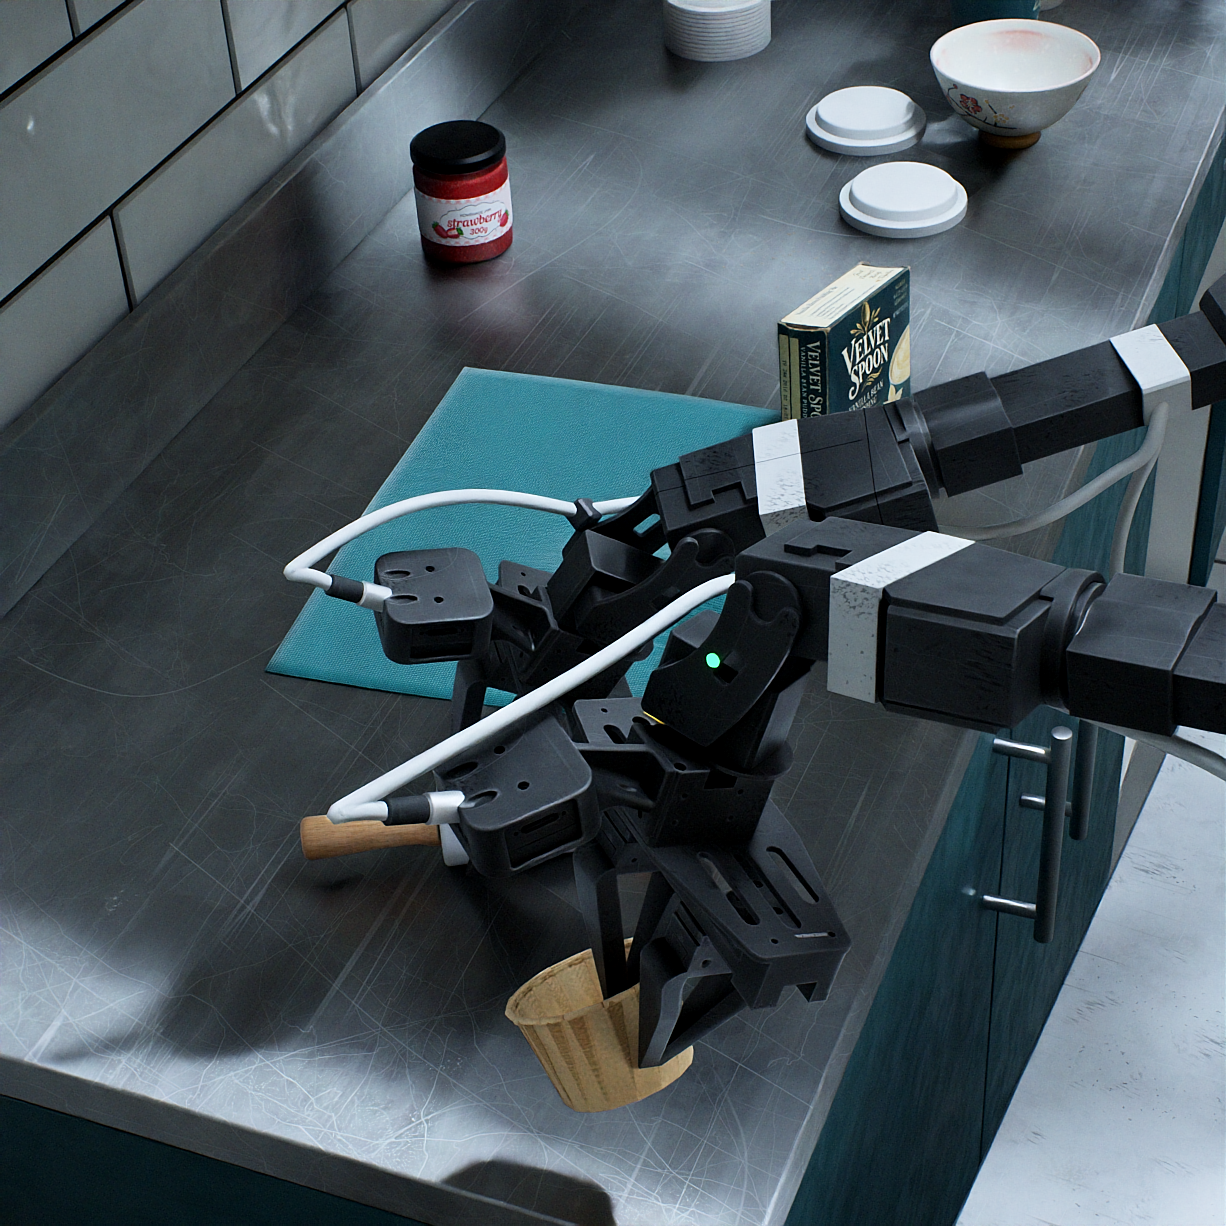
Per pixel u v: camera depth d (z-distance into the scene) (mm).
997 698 711
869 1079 1152
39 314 1285
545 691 786
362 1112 987
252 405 1440
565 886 1089
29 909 1096
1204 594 728
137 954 1068
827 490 955
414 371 1462
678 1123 974
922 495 948
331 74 1549
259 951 1066
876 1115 1192
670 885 888
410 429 1409
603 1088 888
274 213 1476
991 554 760
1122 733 741
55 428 1290
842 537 778
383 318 1516
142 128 1346
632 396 1423
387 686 1212
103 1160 1045
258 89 1462
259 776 1162
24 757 1183
